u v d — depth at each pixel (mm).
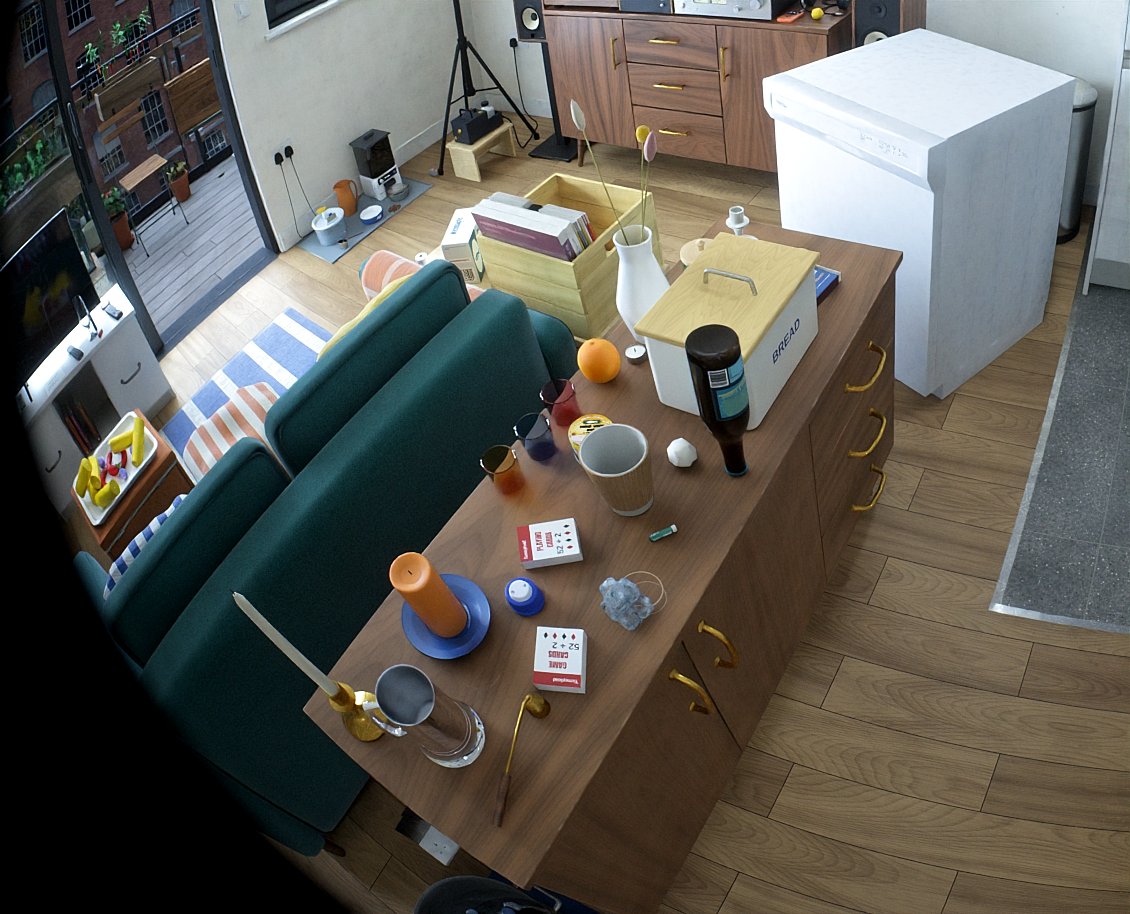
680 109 3168
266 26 2500
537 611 831
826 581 1516
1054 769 1268
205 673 565
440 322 1429
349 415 1164
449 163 3591
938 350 2191
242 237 2882
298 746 719
